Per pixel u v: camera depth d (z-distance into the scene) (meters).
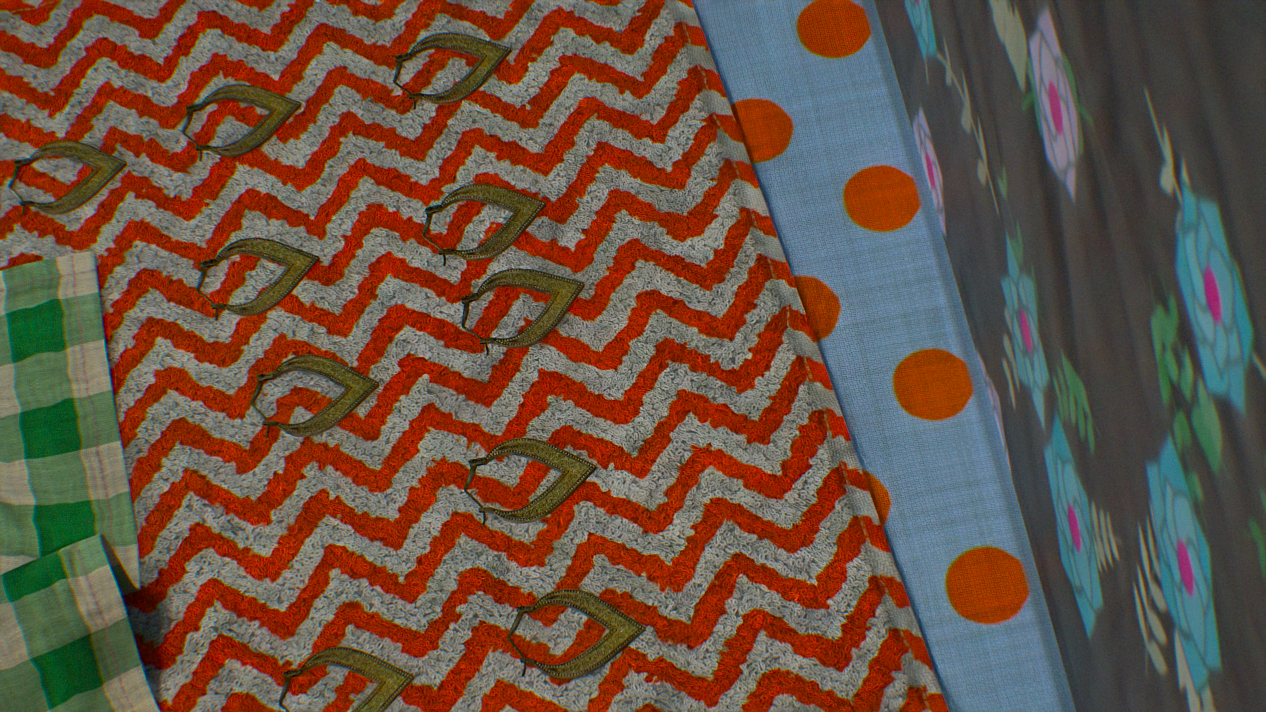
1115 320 0.614
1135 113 0.556
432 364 0.821
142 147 0.867
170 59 0.883
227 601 0.786
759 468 0.798
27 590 0.741
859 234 0.840
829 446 0.800
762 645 0.770
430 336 0.826
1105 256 0.612
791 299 0.825
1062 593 0.747
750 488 0.795
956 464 0.799
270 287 0.836
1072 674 0.754
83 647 0.748
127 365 0.827
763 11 0.884
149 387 0.823
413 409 0.814
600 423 0.808
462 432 0.809
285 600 0.785
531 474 0.801
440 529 0.794
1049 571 0.761
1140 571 0.637
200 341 0.830
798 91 0.867
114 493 0.804
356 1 0.890
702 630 0.773
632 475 0.799
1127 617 0.662
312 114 0.869
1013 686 0.764
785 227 0.843
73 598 0.742
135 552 0.794
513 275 0.833
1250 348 0.501
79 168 0.864
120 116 0.873
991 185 0.738
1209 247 0.517
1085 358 0.656
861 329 0.823
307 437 0.811
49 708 0.748
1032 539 0.780
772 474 0.796
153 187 0.859
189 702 0.771
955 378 0.813
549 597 0.779
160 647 0.780
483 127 0.862
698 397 0.810
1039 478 0.750
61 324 0.831
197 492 0.804
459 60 0.876
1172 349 0.564
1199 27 0.492
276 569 0.790
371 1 0.890
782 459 0.799
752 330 0.821
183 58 0.883
